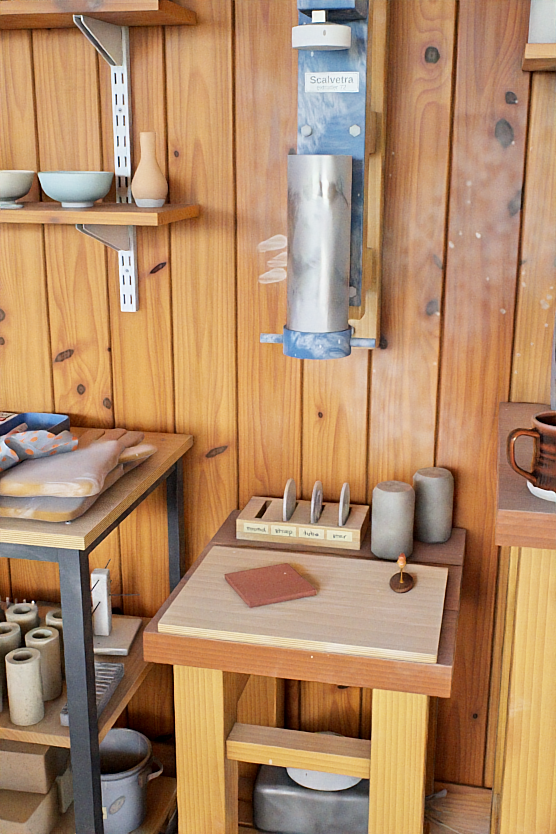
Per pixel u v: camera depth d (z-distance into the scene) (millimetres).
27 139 1620
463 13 1423
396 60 1460
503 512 1090
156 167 1490
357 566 1439
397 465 1628
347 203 1203
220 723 1318
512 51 1422
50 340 1712
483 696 1705
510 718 1188
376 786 1290
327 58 1251
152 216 1379
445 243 1518
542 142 1446
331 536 1531
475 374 1558
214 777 1343
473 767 1746
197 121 1550
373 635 1237
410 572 1419
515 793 1213
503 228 1490
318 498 1569
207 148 1558
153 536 1765
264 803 1555
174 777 1877
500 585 1644
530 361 1534
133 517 1764
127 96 1548
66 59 1570
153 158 1489
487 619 1665
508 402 1539
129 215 1386
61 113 1596
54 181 1458
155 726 1874
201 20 1507
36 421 1704
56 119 1600
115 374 1697
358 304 1326
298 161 1181
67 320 1691
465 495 1615
